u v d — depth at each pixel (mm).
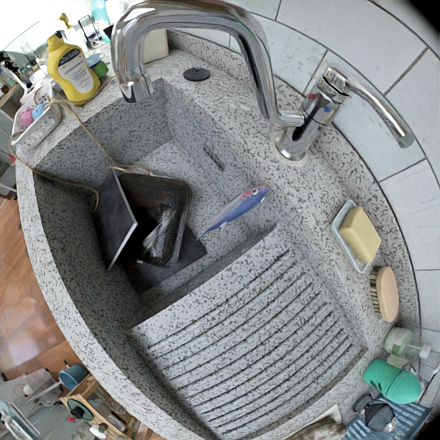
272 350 226
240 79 271
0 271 1074
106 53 344
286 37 131
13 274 1071
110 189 387
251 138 247
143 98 101
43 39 374
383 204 165
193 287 309
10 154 917
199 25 54
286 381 194
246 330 248
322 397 153
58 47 130
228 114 258
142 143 451
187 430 151
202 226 464
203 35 235
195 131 358
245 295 270
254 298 262
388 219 165
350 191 223
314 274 262
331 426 101
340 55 94
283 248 288
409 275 140
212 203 476
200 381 218
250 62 86
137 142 434
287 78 196
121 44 54
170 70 292
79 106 282
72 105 285
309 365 196
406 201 126
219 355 236
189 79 275
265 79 100
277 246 291
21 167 257
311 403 155
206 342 250
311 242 233
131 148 440
